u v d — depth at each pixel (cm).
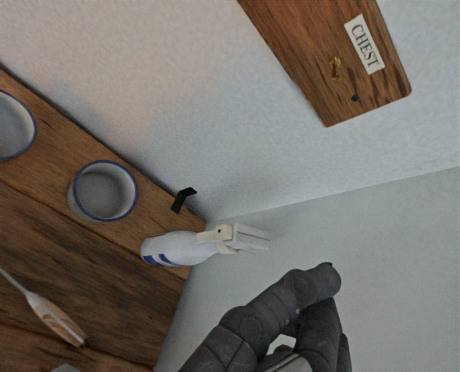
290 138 36.0
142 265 45.0
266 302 14.7
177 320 48.9
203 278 51.2
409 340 25.8
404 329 26.6
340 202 40.9
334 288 16.7
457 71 24.7
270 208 50.6
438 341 24.4
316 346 13.6
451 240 28.5
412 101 27.9
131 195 42.5
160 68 32.6
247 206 52.2
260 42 27.2
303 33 23.8
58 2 29.4
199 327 44.4
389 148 33.2
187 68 31.7
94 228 41.1
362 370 26.8
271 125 35.1
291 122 33.9
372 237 34.3
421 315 26.4
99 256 40.5
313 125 33.4
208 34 27.9
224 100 33.9
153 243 42.7
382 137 32.2
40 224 36.1
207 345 12.8
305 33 23.7
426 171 34.5
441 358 23.7
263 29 24.4
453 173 32.5
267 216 49.8
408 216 32.9
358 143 33.8
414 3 21.6
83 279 38.2
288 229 44.5
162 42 29.9
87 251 39.5
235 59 29.3
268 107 33.0
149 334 43.0
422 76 25.7
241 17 25.8
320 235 39.7
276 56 26.2
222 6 25.4
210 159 43.8
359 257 33.9
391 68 24.2
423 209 32.3
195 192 52.8
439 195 32.0
